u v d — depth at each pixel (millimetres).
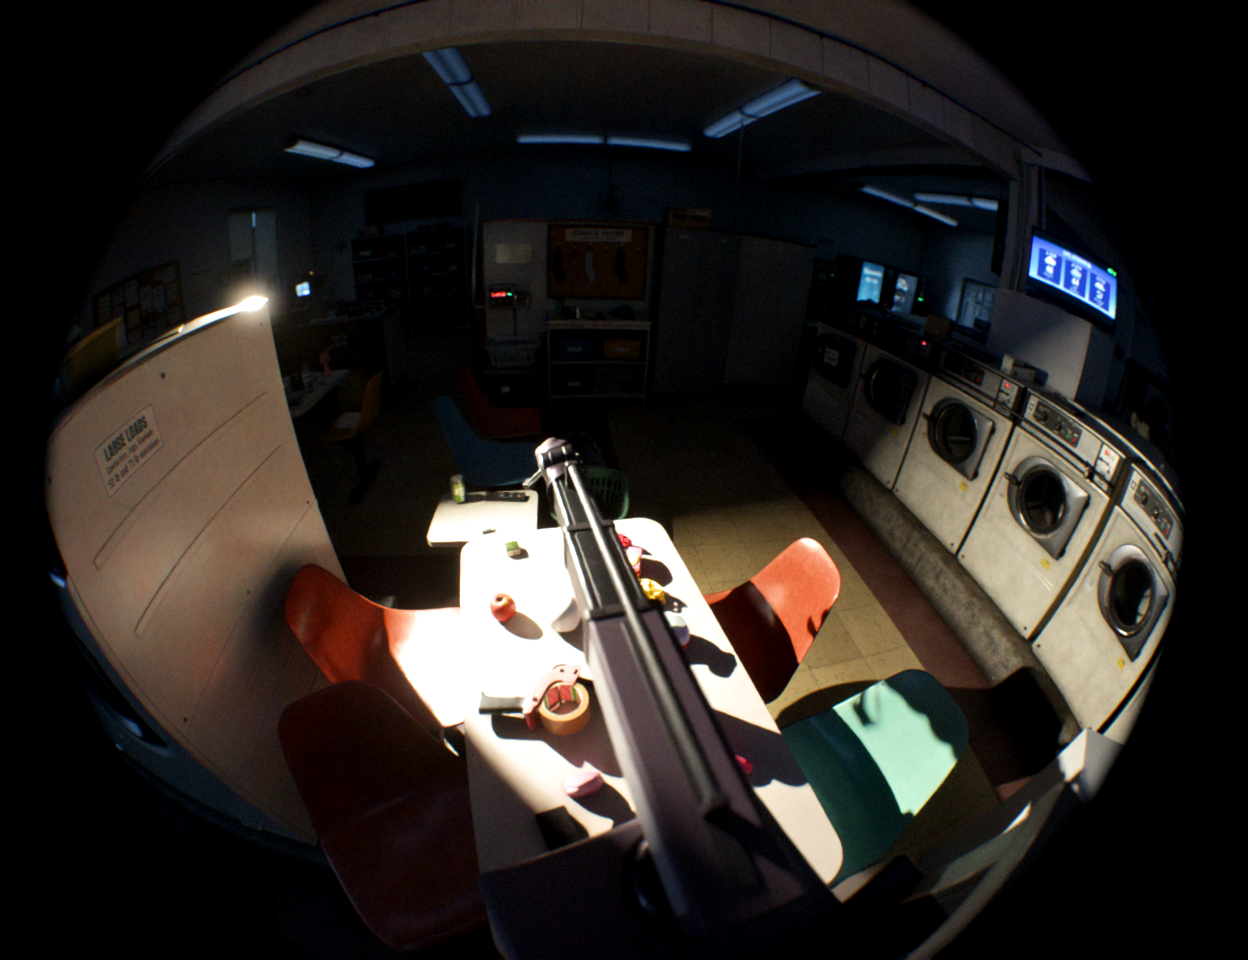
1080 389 1420
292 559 1062
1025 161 1467
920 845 977
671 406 4297
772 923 297
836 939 254
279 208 4663
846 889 350
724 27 1278
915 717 793
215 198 3115
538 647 964
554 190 6223
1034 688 1252
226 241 3651
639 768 344
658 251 3759
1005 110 1089
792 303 4307
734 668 929
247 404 855
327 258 6142
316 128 2807
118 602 396
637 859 342
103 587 359
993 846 190
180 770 565
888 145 3106
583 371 4415
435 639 1296
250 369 854
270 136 2493
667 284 3764
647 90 2965
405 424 3736
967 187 3389
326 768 715
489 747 742
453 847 765
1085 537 1156
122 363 470
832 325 3118
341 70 1233
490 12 1140
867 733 906
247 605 822
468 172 5847
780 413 4331
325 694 717
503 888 336
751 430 3905
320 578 1064
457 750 1378
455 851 756
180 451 613
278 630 945
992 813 715
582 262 3874
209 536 706
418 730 831
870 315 2643
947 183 3609
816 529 2640
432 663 1224
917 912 217
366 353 4040
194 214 2826
